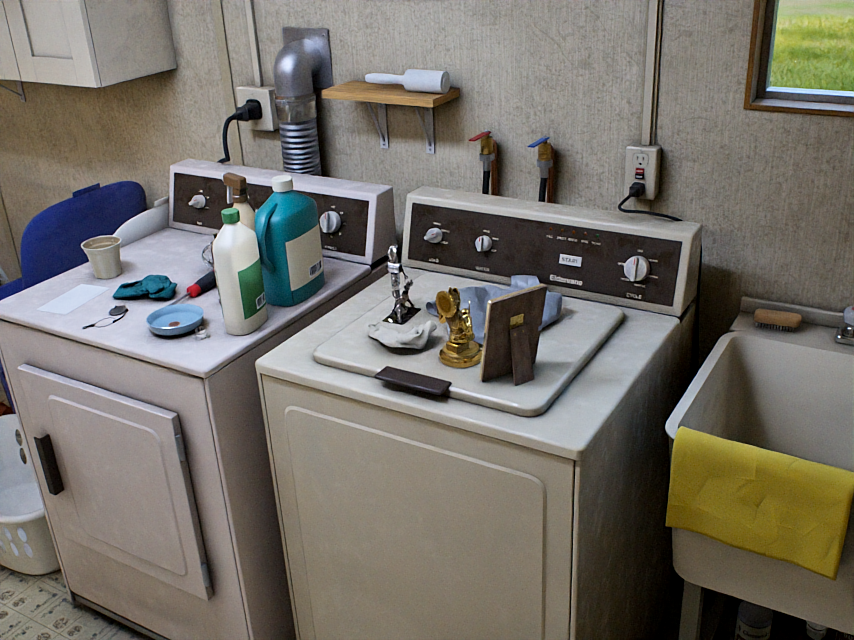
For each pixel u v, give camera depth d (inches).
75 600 97.25
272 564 81.65
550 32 79.36
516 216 79.48
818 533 59.11
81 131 116.69
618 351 68.63
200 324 76.37
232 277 71.72
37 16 95.25
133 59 98.03
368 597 74.42
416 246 85.00
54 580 101.99
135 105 109.67
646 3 74.19
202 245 93.54
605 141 80.80
